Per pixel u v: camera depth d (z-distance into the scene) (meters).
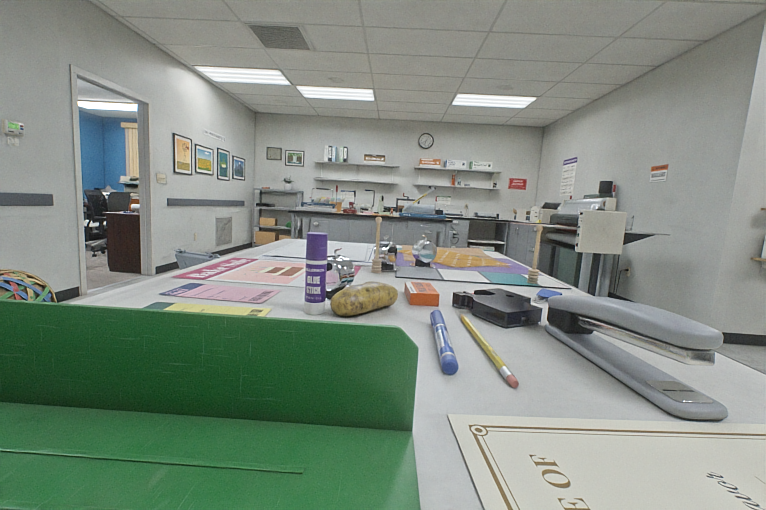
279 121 7.168
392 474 0.171
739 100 2.974
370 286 0.433
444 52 3.910
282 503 0.151
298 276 0.621
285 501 0.152
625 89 4.503
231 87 5.629
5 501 0.143
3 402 0.209
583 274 4.310
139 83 3.965
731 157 3.013
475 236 7.273
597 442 0.210
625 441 0.213
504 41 3.576
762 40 2.823
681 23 3.063
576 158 5.619
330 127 7.139
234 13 3.342
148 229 4.291
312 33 3.651
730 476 0.189
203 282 0.539
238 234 6.758
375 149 7.154
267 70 4.753
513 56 3.906
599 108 5.065
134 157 7.313
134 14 3.479
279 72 4.802
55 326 0.203
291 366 0.203
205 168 5.422
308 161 7.242
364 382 0.203
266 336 0.201
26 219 2.840
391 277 0.662
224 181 6.072
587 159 5.297
